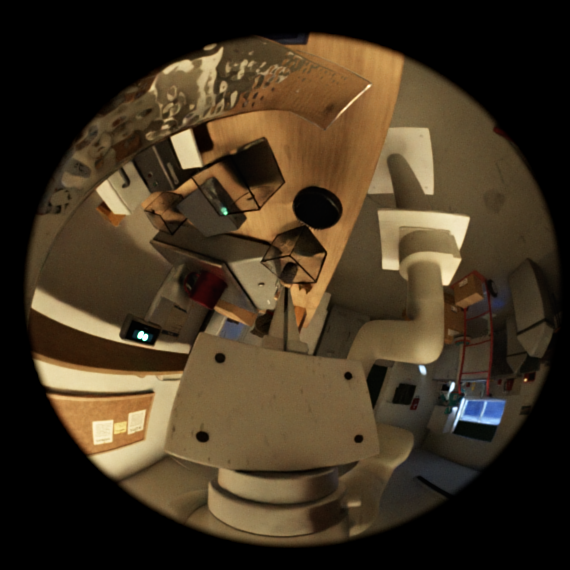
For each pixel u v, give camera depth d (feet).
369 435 0.214
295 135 0.427
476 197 1.476
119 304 1.312
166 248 1.113
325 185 0.615
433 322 0.657
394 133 1.467
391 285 5.596
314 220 0.746
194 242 1.158
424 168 1.763
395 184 1.435
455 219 0.670
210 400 0.202
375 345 0.836
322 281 1.426
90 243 0.721
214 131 0.437
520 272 1.406
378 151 0.381
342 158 0.467
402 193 1.233
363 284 6.326
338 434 0.211
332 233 0.877
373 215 3.414
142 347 1.657
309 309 2.270
